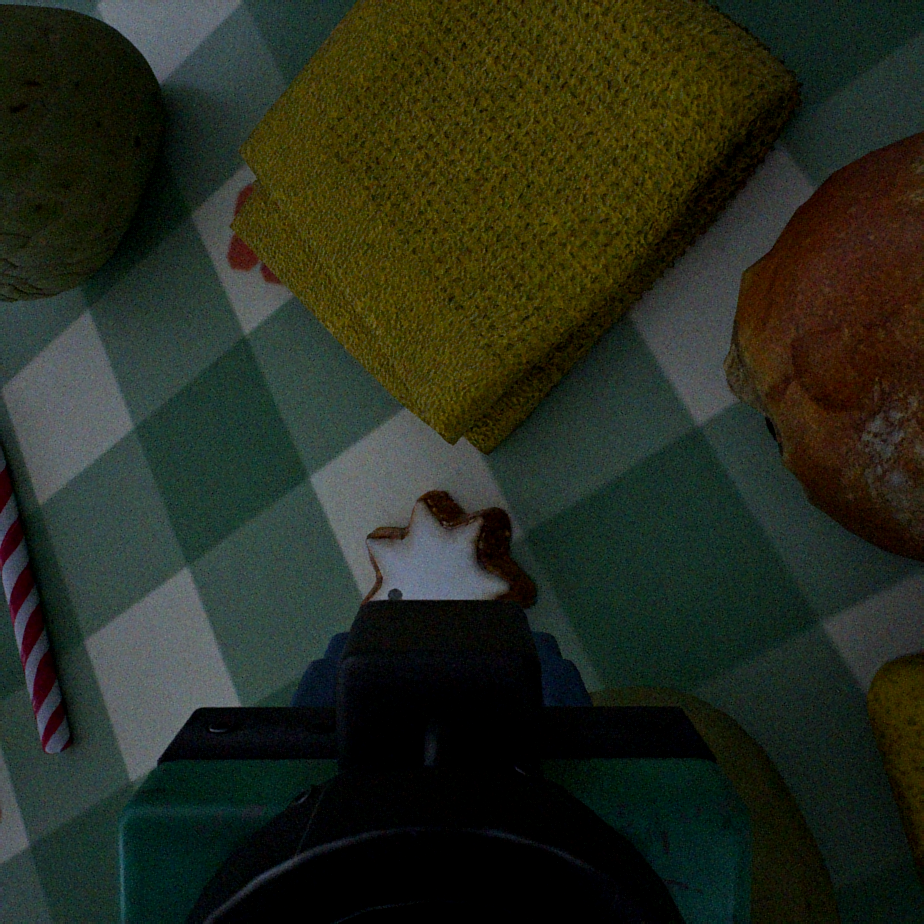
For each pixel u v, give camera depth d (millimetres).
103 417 360
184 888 106
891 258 178
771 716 236
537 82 263
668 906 88
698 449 251
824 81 246
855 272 182
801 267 194
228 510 326
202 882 106
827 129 244
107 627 347
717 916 108
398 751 110
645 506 257
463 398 250
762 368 206
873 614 227
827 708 230
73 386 370
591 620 260
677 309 258
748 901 109
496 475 279
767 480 242
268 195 310
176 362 345
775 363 203
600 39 249
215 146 347
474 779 91
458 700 110
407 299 274
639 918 82
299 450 314
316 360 315
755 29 256
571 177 255
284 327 323
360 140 290
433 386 258
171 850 105
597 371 267
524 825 84
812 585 234
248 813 106
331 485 306
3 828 362
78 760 347
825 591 233
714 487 248
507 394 269
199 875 106
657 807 108
